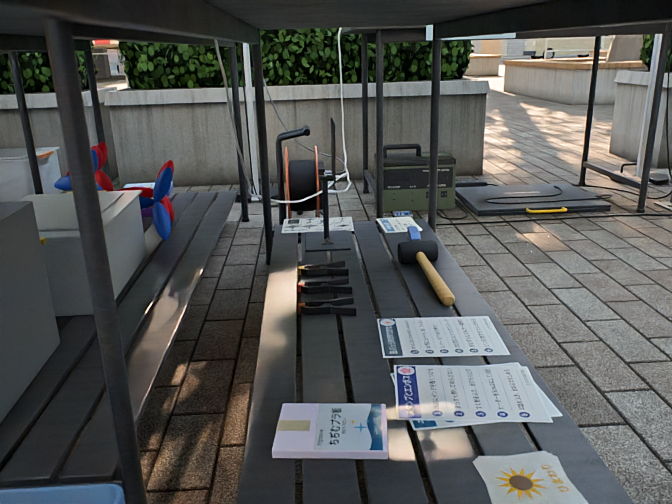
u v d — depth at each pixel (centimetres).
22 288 95.7
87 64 208.8
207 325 144.0
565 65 625.7
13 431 84.7
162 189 167.8
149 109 282.2
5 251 90.6
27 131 195.9
